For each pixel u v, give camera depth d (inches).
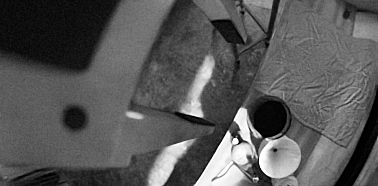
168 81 65.48
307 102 16.14
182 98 62.37
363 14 12.25
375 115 12.56
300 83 16.68
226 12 3.56
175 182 60.07
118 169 72.68
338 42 14.69
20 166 34.10
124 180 70.68
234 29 4.12
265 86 18.39
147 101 68.58
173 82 64.54
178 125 3.31
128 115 2.16
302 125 16.15
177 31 66.39
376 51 11.10
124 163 2.29
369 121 13.38
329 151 13.39
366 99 11.66
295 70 17.03
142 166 66.88
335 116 14.04
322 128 14.97
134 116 2.25
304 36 16.72
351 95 12.90
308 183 13.91
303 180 14.55
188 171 58.50
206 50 60.51
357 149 13.79
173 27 67.43
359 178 9.31
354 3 13.09
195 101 60.24
